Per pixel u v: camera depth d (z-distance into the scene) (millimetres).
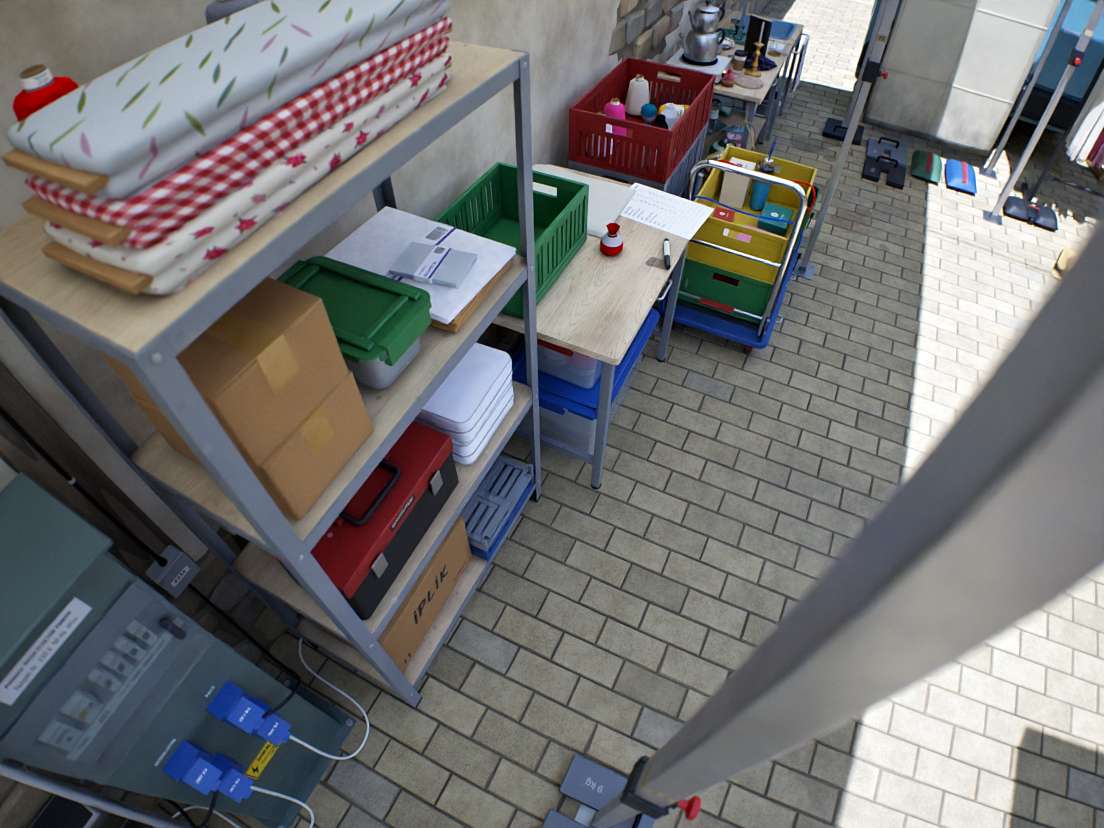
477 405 1403
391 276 1201
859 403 2373
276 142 639
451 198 1804
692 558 1958
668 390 2412
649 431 2283
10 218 743
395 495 1233
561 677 1711
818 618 215
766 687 253
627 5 2495
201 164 563
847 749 1563
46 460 897
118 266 560
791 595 1866
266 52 617
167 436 939
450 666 1728
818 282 2856
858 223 3192
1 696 626
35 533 716
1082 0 2980
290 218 665
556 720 1634
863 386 2437
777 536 2006
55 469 917
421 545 1363
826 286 2838
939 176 3479
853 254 3008
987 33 3078
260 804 1314
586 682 1702
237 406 719
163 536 1191
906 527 160
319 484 924
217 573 1405
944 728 1582
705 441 2253
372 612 1249
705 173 2877
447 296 1163
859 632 184
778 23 3574
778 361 2518
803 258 2846
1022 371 120
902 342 2602
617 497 2100
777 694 250
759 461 2195
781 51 3201
